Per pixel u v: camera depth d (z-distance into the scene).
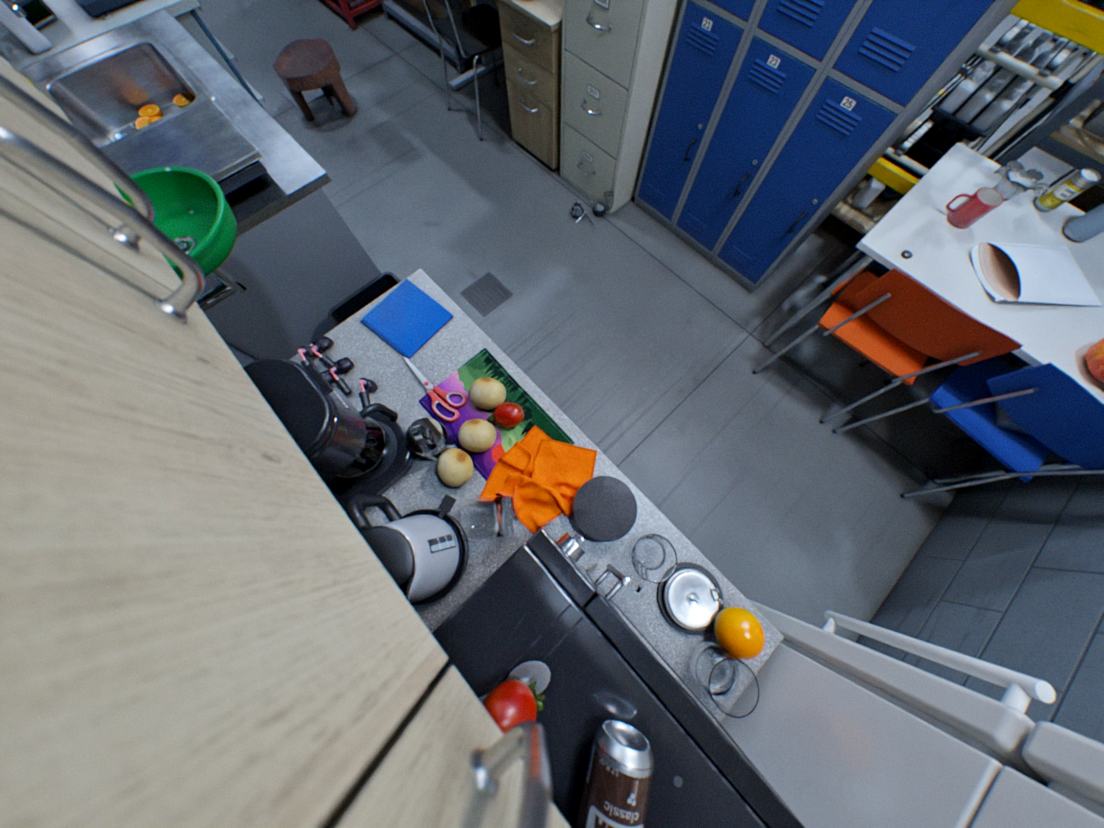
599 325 1.930
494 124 2.439
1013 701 0.411
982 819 0.334
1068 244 1.189
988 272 1.149
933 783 0.379
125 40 1.273
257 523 0.175
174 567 0.124
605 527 0.696
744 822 0.385
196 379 0.224
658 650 0.668
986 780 0.353
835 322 1.418
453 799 0.150
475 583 0.704
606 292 1.998
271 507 0.193
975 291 1.128
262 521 0.179
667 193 1.960
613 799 0.342
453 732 0.181
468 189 2.246
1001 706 0.386
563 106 1.884
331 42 2.737
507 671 0.431
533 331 1.918
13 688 0.075
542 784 0.124
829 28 1.102
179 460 0.162
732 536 1.584
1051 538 1.190
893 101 1.107
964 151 1.330
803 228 1.553
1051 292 1.093
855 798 0.421
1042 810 0.312
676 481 1.662
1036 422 1.067
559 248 2.097
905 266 1.158
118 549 0.113
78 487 0.117
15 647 0.080
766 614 0.804
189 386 0.212
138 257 0.284
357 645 0.170
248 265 1.092
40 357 0.141
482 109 2.488
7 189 0.204
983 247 1.158
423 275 0.941
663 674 0.431
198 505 0.153
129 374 0.177
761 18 1.204
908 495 1.607
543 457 0.777
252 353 1.310
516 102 2.101
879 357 1.367
